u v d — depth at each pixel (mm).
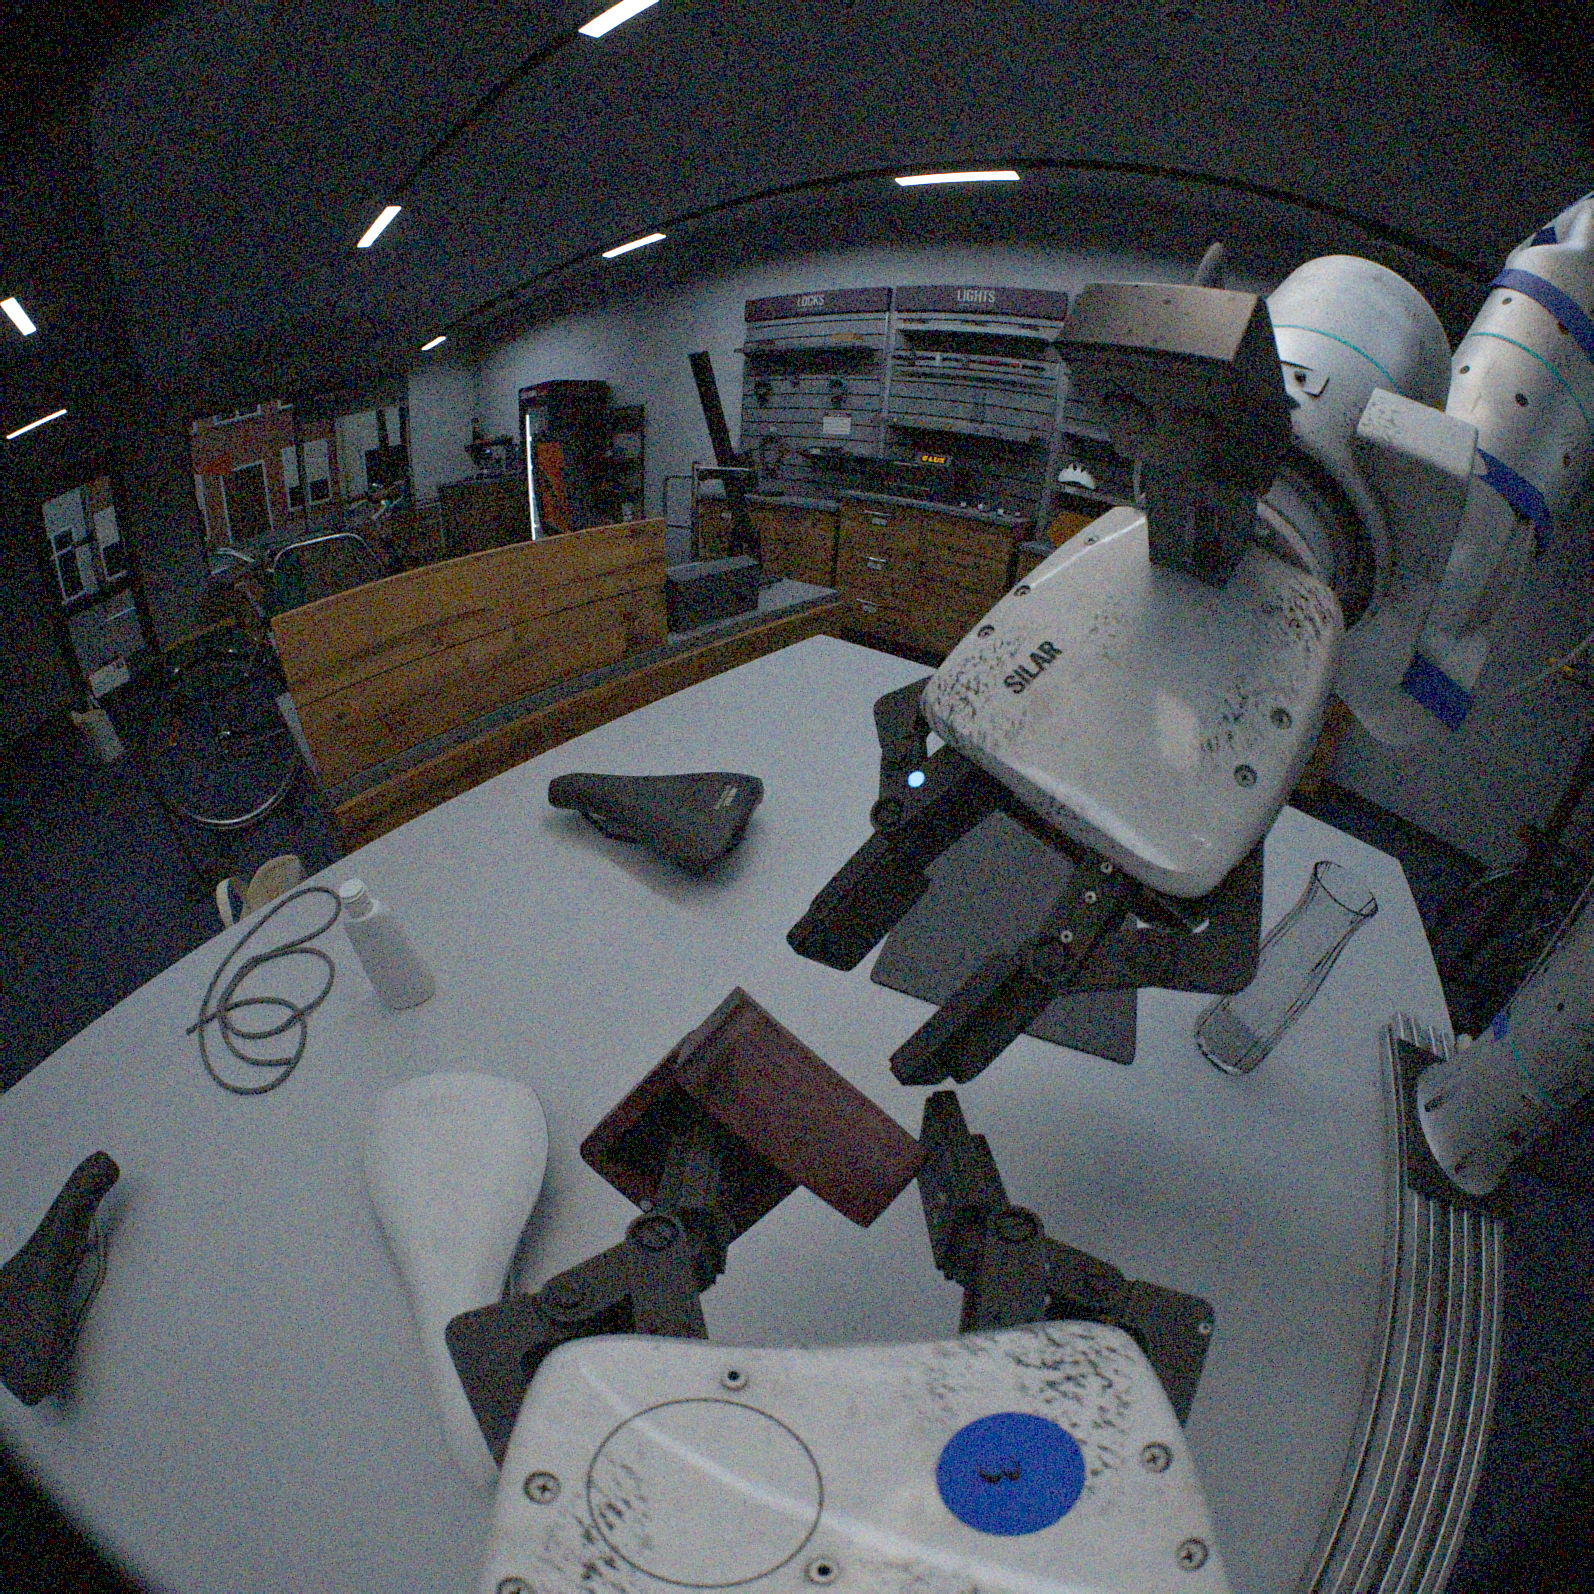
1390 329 88
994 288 2194
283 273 1617
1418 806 2047
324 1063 353
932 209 2107
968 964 517
